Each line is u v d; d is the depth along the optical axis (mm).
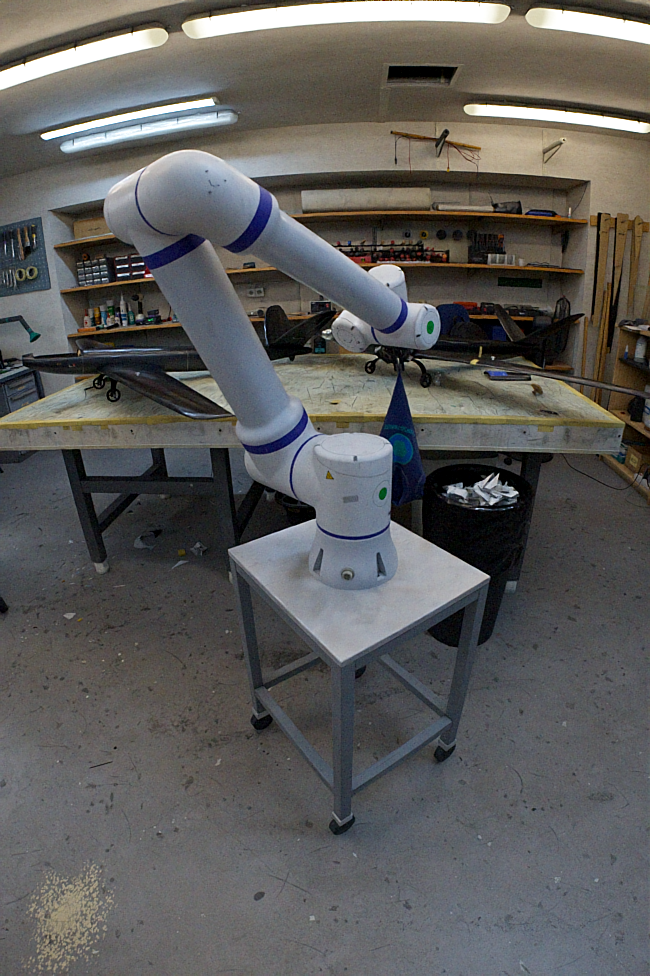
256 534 2538
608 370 3414
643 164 2702
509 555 1494
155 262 728
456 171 2949
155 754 1333
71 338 3811
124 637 1824
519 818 1084
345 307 888
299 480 984
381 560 987
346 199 3143
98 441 1689
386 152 2928
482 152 2850
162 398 1318
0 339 3785
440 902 912
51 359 1777
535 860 971
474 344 2079
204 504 2888
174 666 1680
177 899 938
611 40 1407
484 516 1400
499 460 3333
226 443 1626
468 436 1502
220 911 916
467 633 1056
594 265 3087
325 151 2965
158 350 2019
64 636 1823
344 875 995
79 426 1672
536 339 2337
